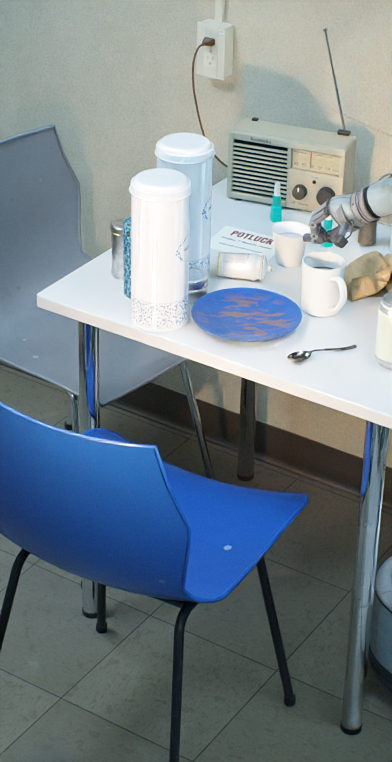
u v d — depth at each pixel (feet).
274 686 10.391
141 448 7.930
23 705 10.178
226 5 11.202
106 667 10.511
